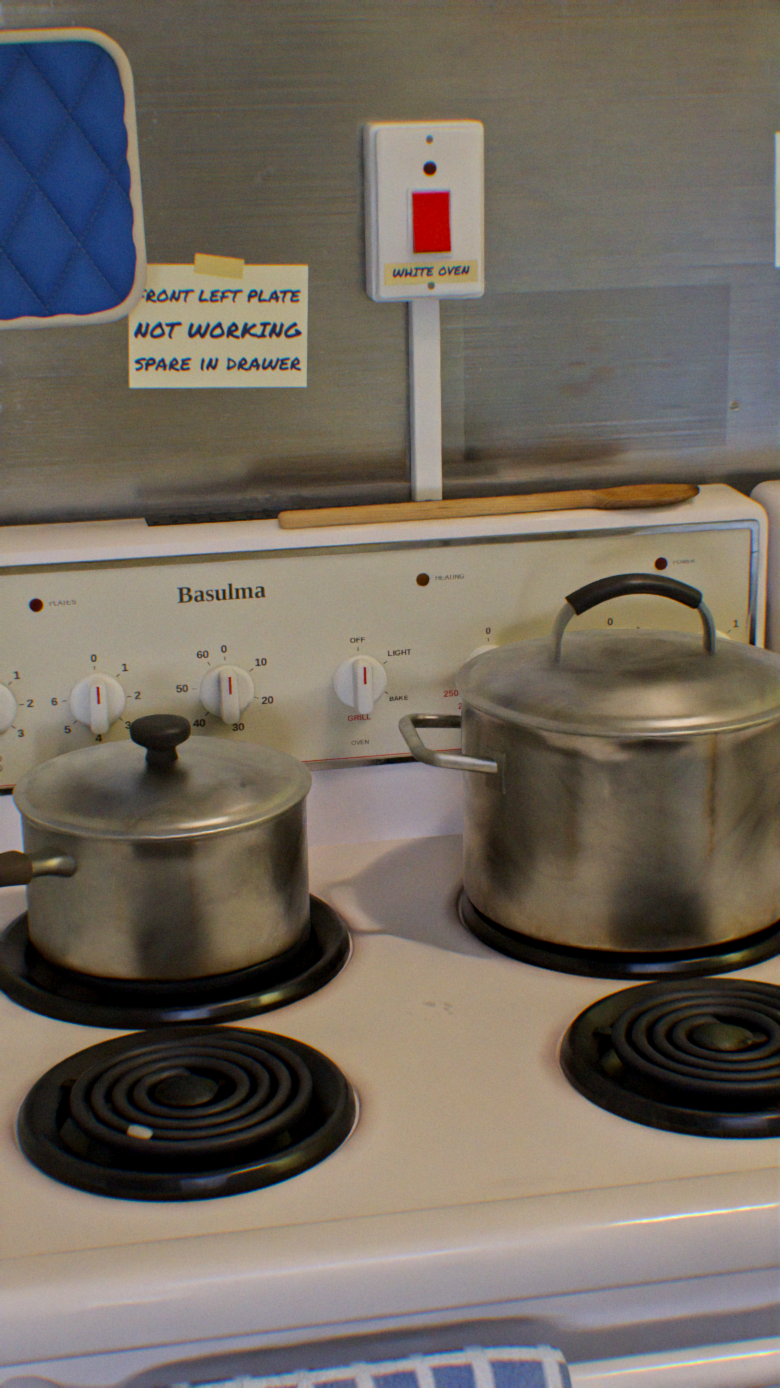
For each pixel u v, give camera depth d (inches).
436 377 60.08
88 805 49.46
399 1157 43.22
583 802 49.88
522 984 50.88
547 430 61.79
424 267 58.39
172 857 48.65
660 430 62.45
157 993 49.82
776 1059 45.57
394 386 60.56
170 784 50.00
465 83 58.50
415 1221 40.68
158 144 57.43
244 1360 41.22
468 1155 43.25
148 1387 40.99
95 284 56.94
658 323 61.50
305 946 52.23
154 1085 45.25
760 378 62.57
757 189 60.92
